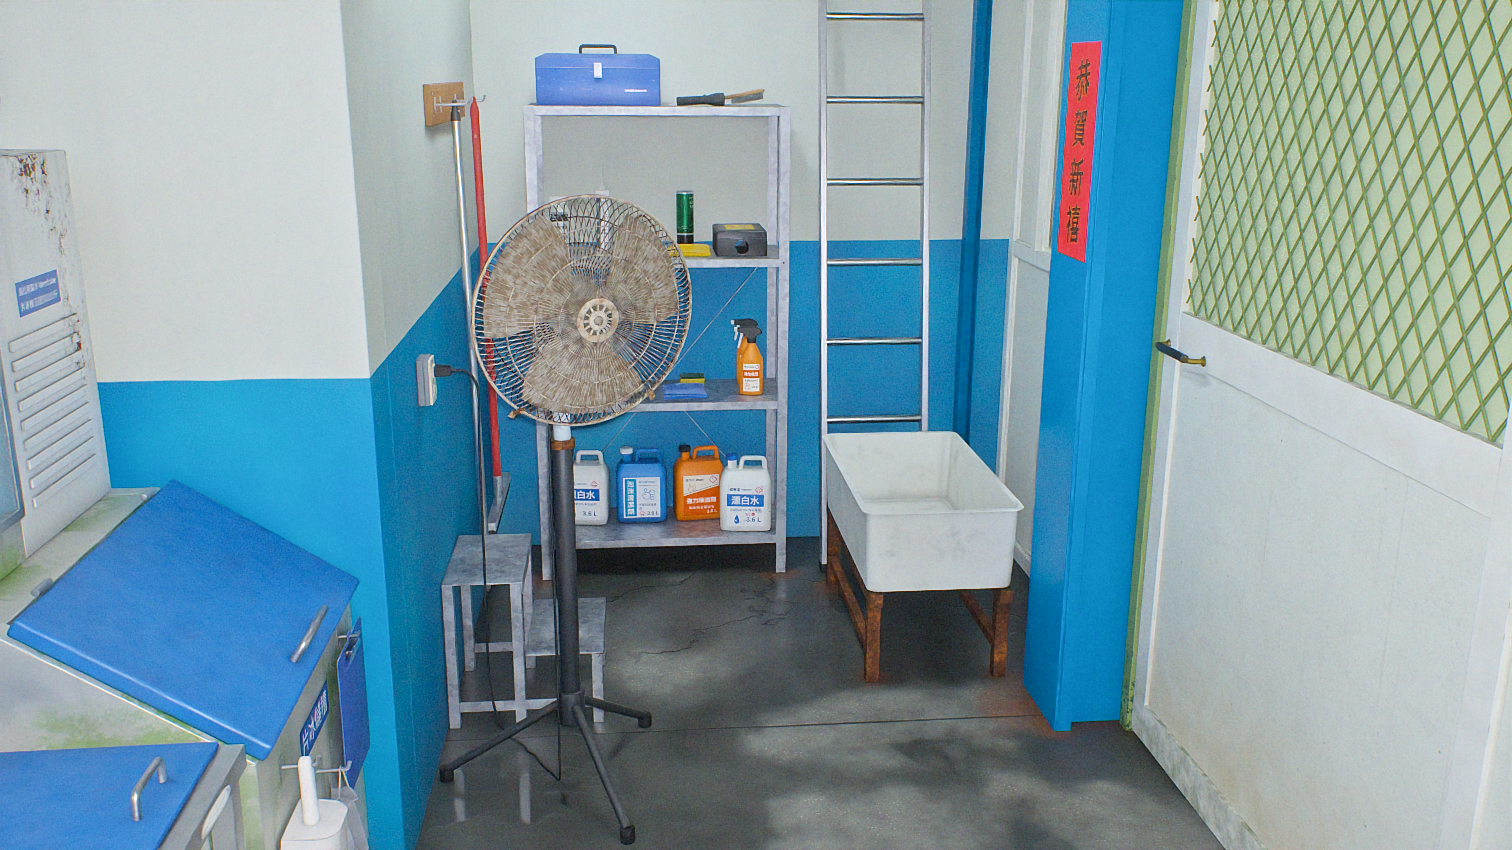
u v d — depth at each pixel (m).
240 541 2.612
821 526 4.849
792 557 5.032
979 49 4.806
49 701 2.027
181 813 1.845
